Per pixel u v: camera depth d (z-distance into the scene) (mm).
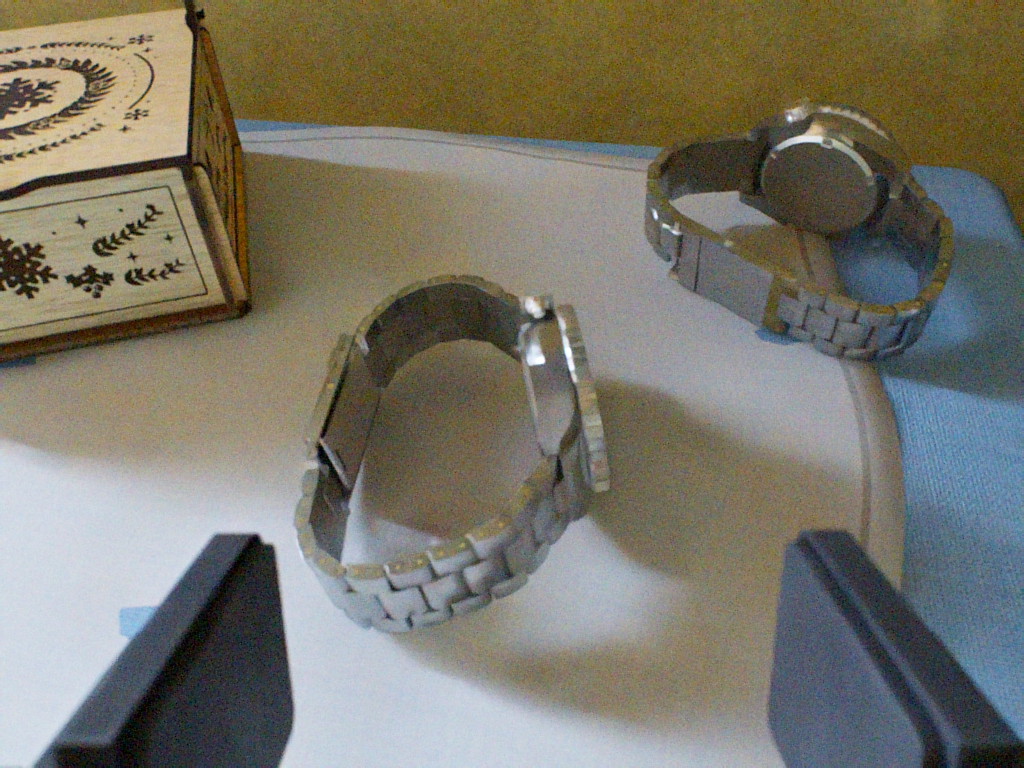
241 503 204
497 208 295
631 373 230
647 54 366
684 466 205
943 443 211
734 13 346
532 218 290
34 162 213
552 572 186
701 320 246
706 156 265
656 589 182
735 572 184
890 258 267
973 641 172
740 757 155
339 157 324
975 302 250
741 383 227
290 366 238
